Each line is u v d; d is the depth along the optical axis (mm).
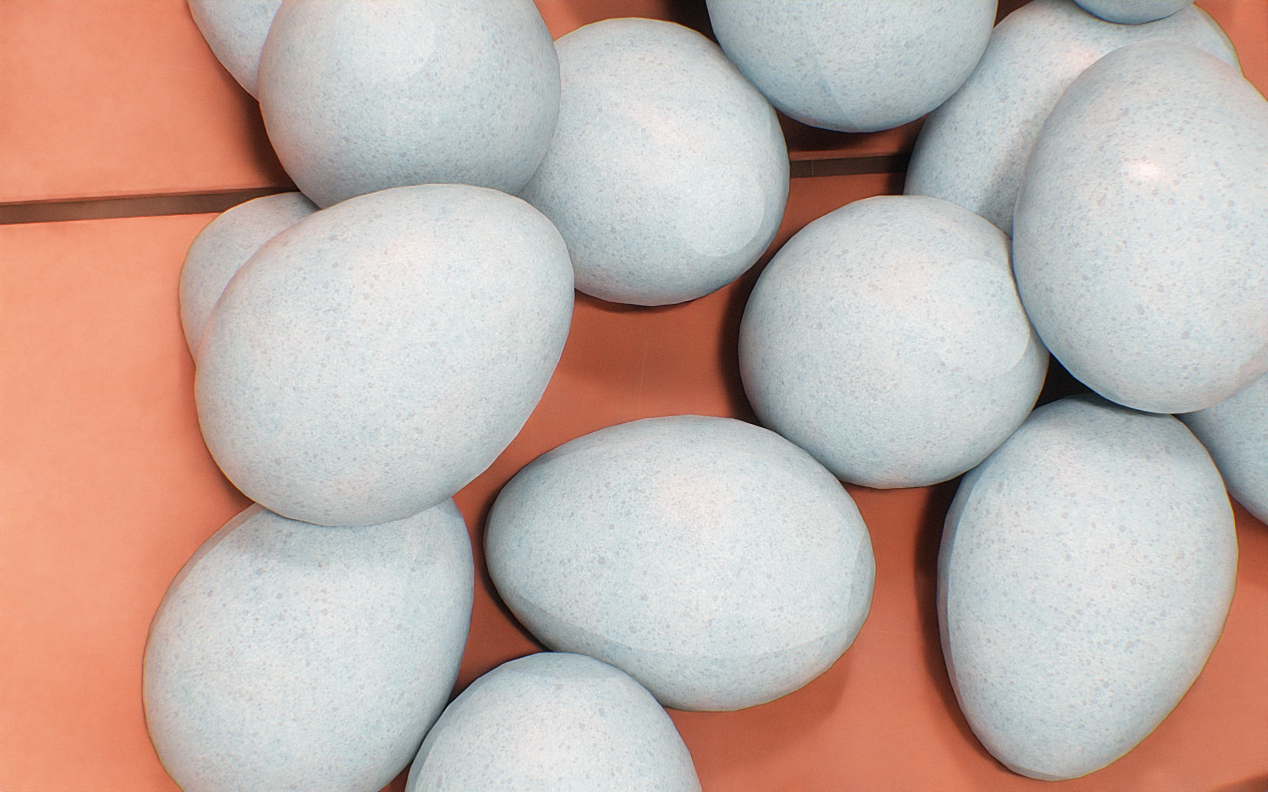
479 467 658
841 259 690
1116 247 658
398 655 675
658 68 710
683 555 679
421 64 656
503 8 673
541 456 710
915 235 688
